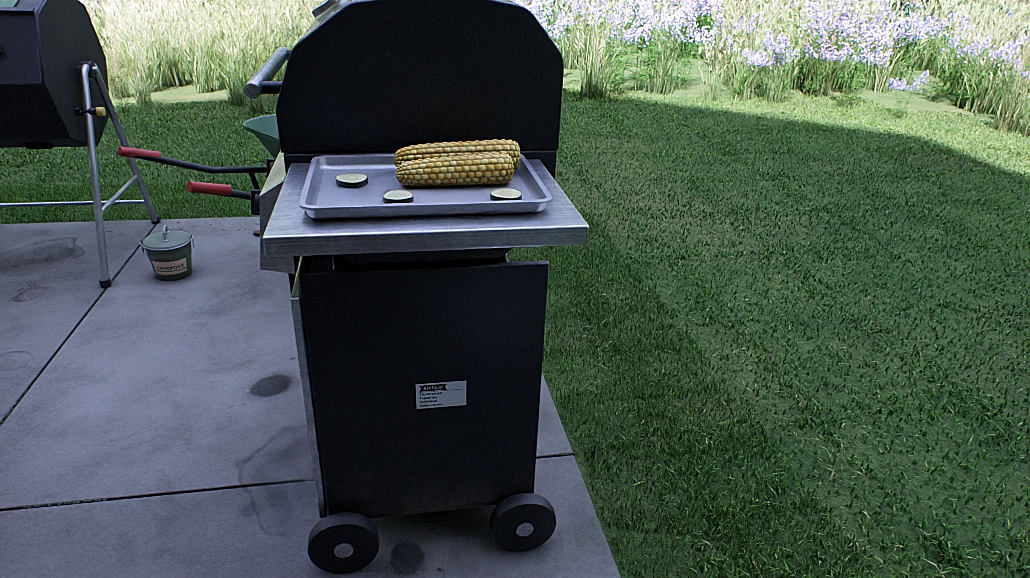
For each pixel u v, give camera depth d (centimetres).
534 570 147.0
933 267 300.8
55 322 232.0
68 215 319.3
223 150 422.5
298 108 103.6
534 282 125.3
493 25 103.2
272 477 169.3
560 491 168.7
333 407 129.9
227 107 536.4
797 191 395.3
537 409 139.3
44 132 239.1
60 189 350.8
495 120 110.1
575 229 86.9
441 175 95.5
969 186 415.1
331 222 84.8
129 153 232.4
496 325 128.1
